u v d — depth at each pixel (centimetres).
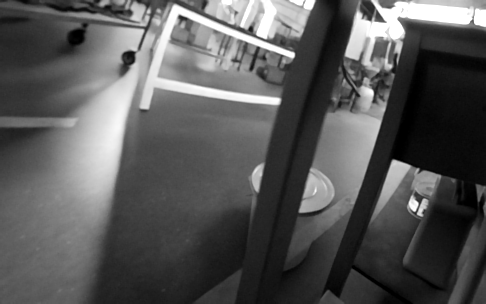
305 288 24.0
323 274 29.2
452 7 1330.2
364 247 30.8
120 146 35.4
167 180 36.9
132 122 49.2
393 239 35.1
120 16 77.0
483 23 1180.2
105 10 70.2
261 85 271.0
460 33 34.7
